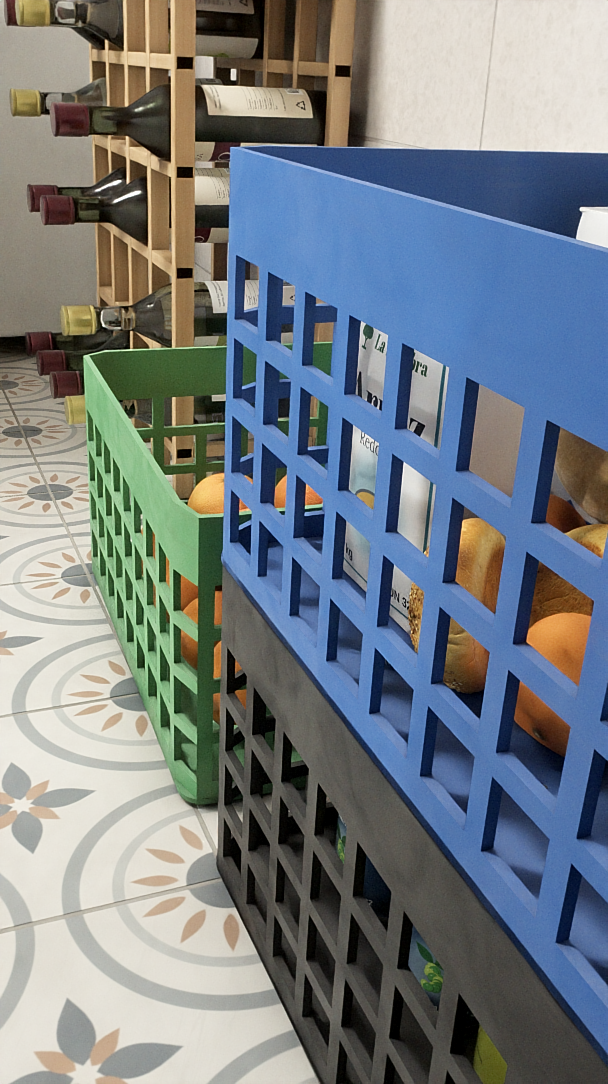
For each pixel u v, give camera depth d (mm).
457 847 367
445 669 439
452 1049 393
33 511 1181
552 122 834
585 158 578
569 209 588
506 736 334
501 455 472
